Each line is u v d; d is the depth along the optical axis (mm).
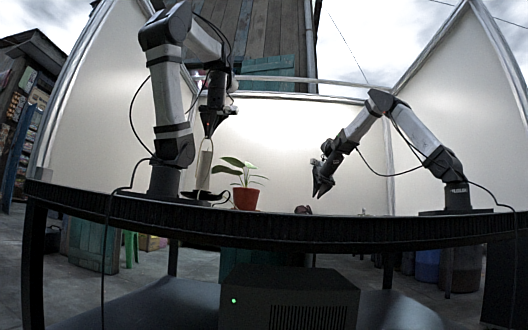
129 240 1953
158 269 2067
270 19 2130
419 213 406
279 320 538
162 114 426
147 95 1030
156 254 2756
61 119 533
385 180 1418
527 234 304
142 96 987
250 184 1473
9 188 2576
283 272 765
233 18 2183
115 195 355
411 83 1162
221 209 339
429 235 306
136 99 940
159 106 423
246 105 1629
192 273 2147
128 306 722
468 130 706
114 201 354
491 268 764
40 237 412
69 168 581
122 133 864
